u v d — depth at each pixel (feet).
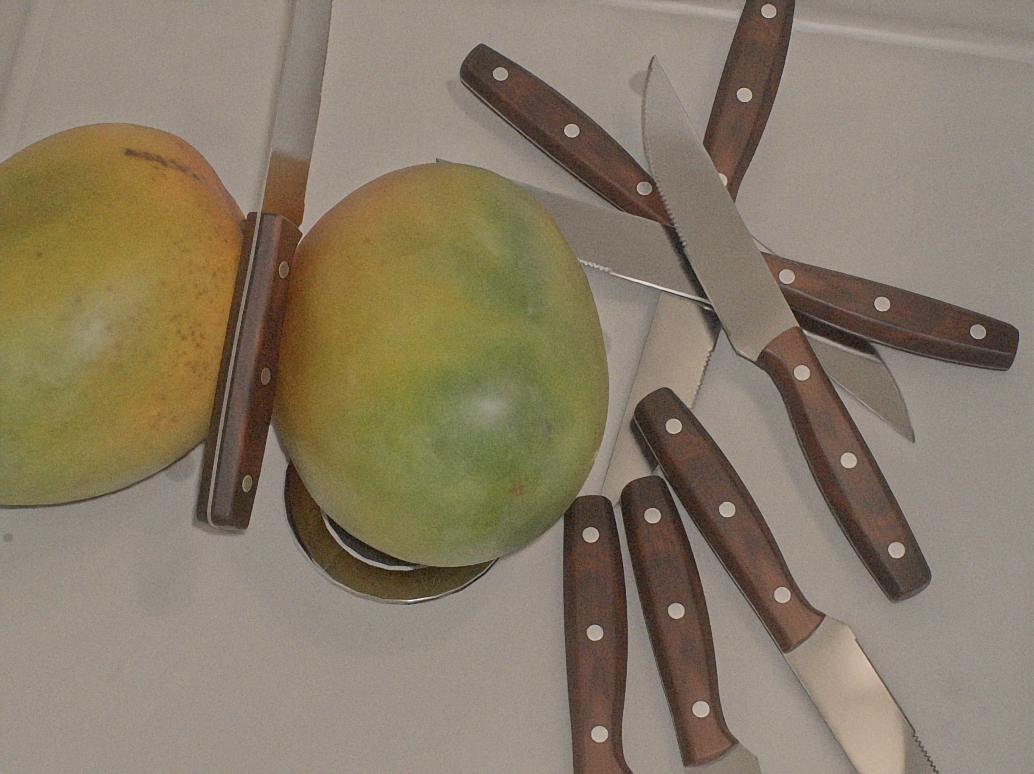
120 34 3.317
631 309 3.143
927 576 2.940
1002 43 3.297
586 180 3.178
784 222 3.196
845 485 2.972
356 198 2.840
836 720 2.894
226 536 3.015
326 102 3.272
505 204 2.795
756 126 3.157
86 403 2.736
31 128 3.256
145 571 2.996
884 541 2.951
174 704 2.926
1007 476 3.046
